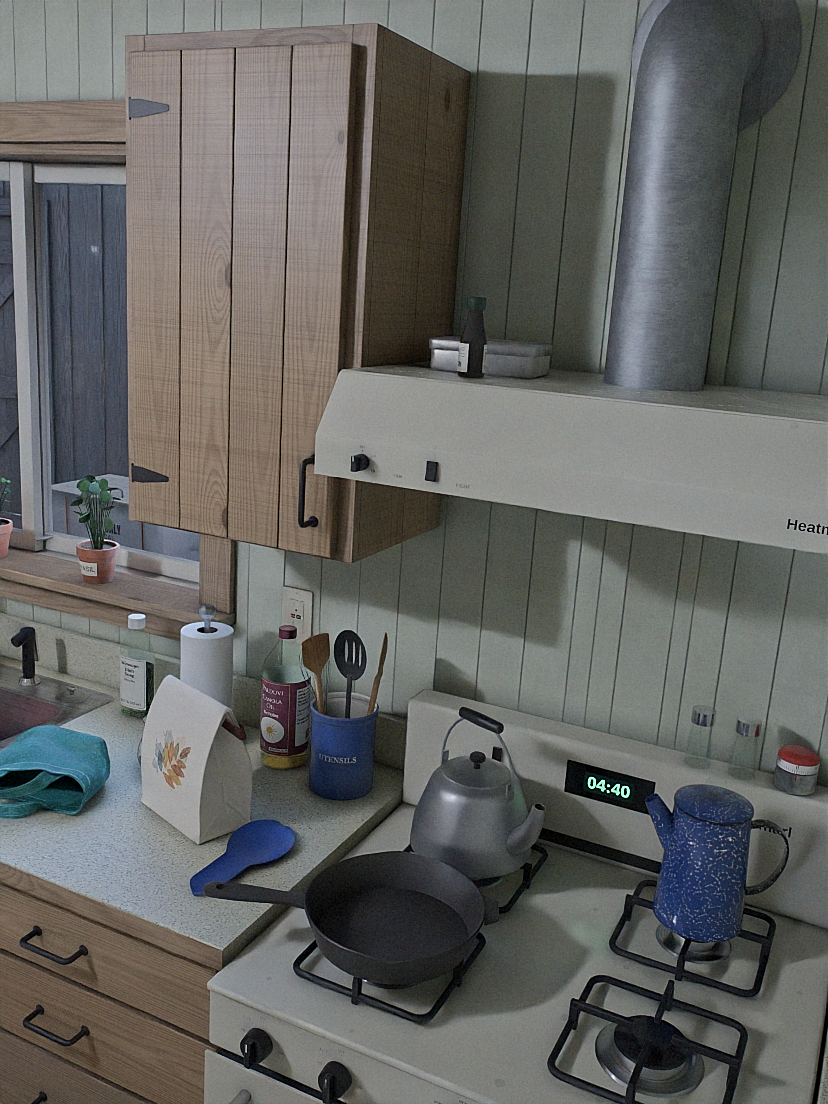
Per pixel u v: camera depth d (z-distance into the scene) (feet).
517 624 6.002
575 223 5.388
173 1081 5.113
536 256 5.515
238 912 4.937
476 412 4.374
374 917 4.826
